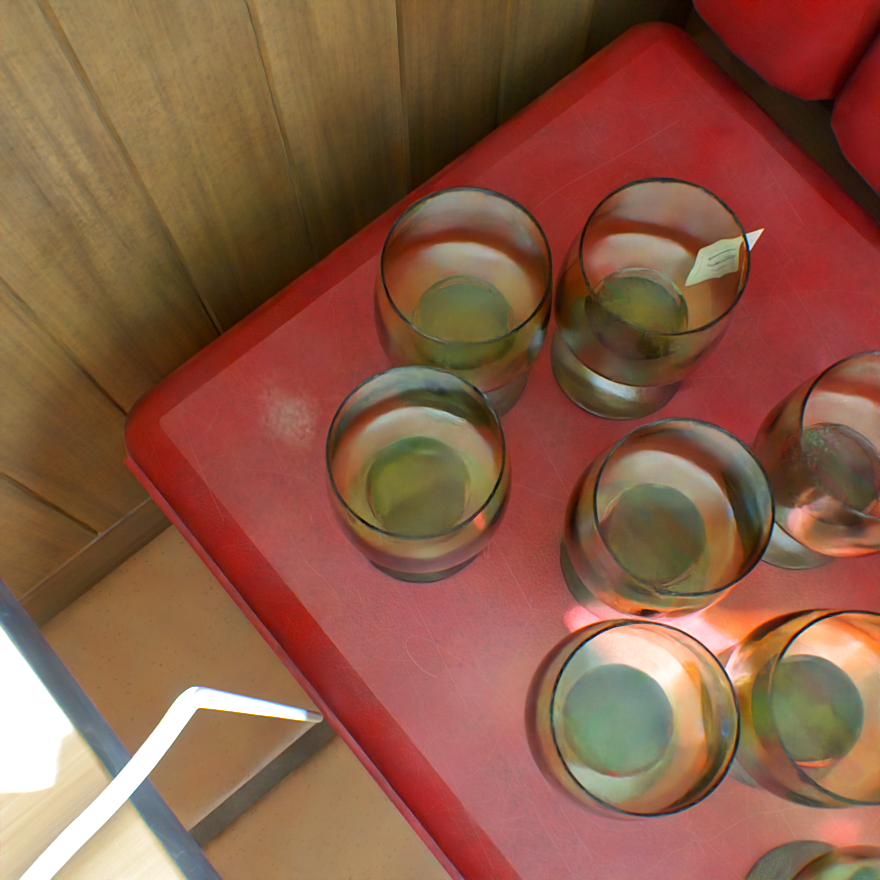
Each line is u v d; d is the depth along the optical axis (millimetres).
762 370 698
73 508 935
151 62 552
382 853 1059
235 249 767
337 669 652
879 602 662
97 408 816
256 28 591
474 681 648
